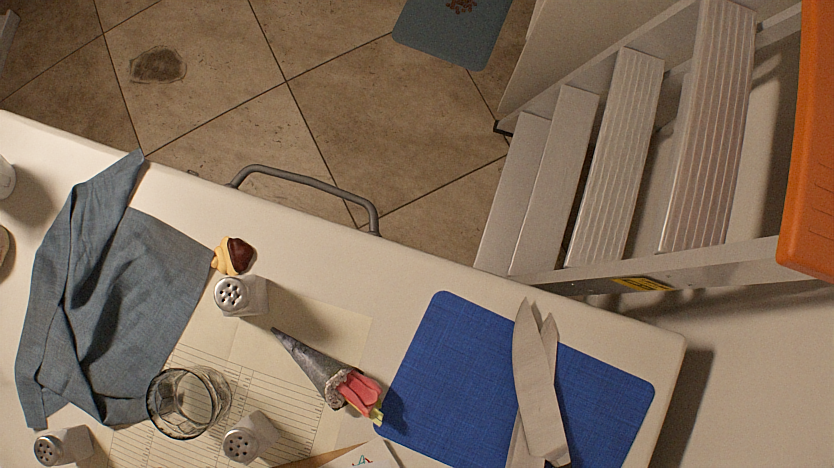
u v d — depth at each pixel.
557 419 0.744
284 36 1.717
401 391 0.756
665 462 0.846
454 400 0.756
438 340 0.766
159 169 0.793
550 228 1.156
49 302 0.751
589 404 0.757
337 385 0.716
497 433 0.750
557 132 1.188
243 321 0.766
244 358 0.759
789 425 0.573
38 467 0.727
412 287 0.776
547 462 0.746
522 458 0.739
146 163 0.794
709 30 0.703
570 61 1.258
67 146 0.794
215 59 1.704
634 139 0.930
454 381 0.759
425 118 1.688
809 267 0.434
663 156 1.343
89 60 1.702
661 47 0.914
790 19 0.649
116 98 1.684
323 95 1.693
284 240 0.781
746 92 0.684
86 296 0.761
